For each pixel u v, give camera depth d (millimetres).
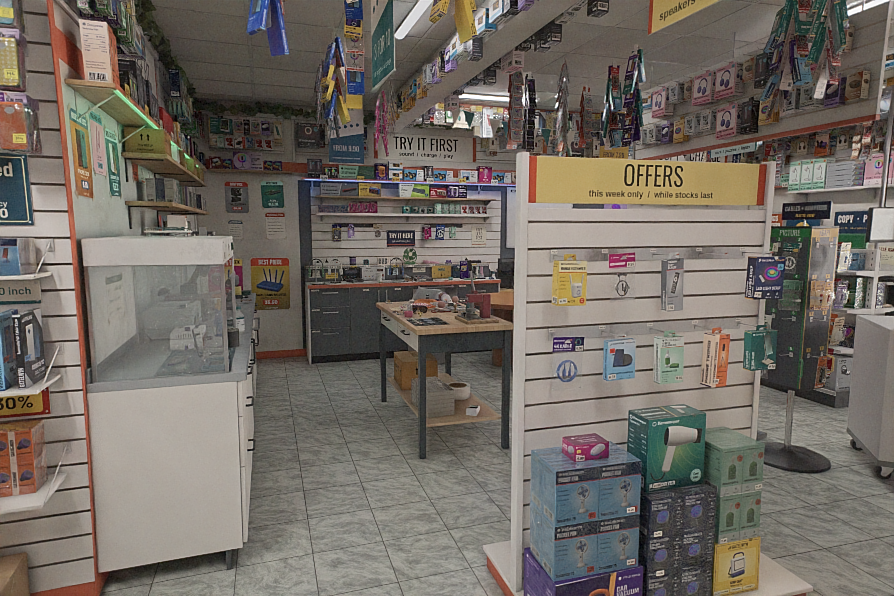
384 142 5063
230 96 6034
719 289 2386
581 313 2197
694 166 2291
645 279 2268
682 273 2155
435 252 7135
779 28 3240
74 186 2273
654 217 2246
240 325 3363
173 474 2440
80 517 2334
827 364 3768
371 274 6777
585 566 2022
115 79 2375
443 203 6951
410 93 4931
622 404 2306
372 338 6528
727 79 4021
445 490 3322
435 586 2445
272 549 2727
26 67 2104
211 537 2520
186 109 4580
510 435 4198
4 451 2079
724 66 4044
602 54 4553
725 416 2476
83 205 2373
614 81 4352
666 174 2256
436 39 4174
